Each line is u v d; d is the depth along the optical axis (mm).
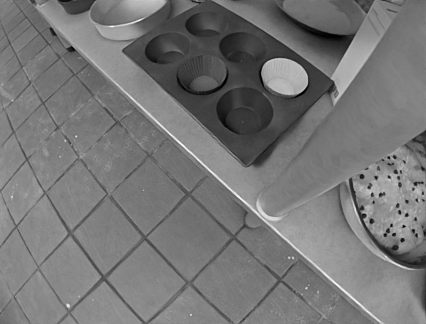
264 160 368
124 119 684
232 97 381
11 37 892
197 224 579
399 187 289
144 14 498
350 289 297
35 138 670
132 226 577
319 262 313
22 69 789
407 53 57
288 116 350
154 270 540
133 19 493
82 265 538
